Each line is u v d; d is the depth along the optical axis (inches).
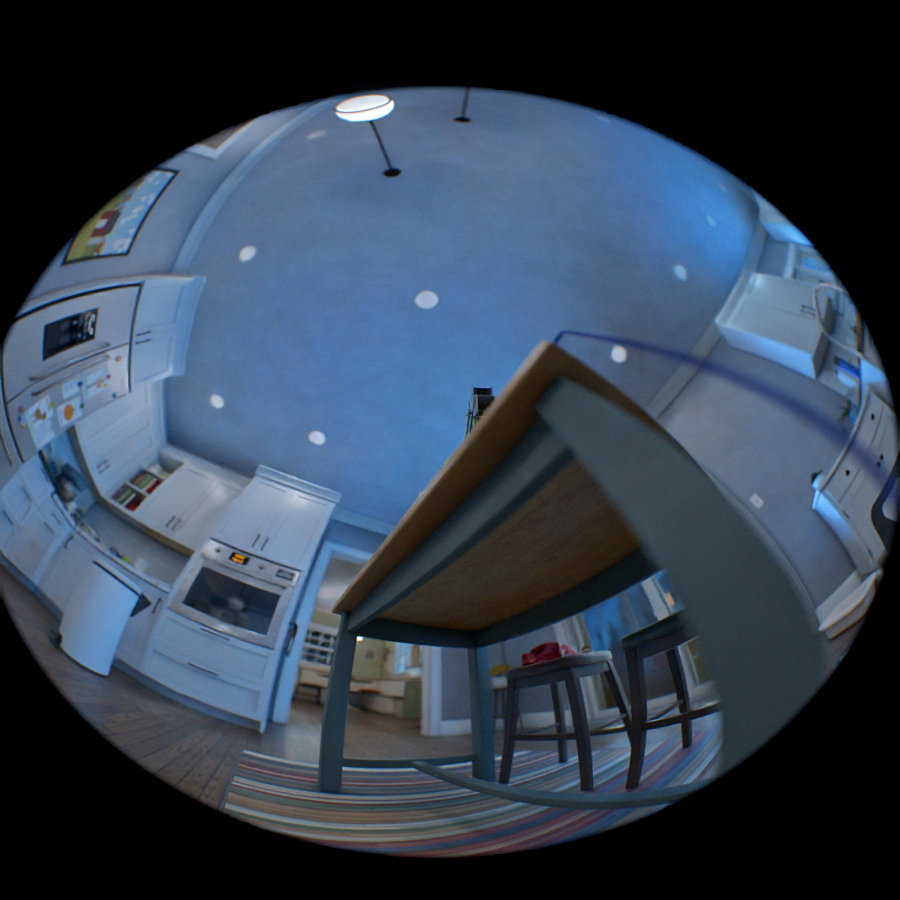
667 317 61.29
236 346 70.78
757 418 43.52
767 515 35.34
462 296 64.93
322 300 63.97
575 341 72.59
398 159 27.66
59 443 28.17
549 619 29.69
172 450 83.41
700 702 19.60
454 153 25.77
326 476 110.29
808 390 23.94
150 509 62.00
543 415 12.44
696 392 67.97
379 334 72.83
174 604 40.14
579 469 16.83
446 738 48.79
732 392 53.11
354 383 83.62
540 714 58.15
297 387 83.48
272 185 28.07
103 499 52.26
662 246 41.70
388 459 104.49
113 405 45.19
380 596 25.14
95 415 38.09
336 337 72.70
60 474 27.24
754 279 26.15
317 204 39.09
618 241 45.33
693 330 62.12
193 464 86.76
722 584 3.03
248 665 39.44
